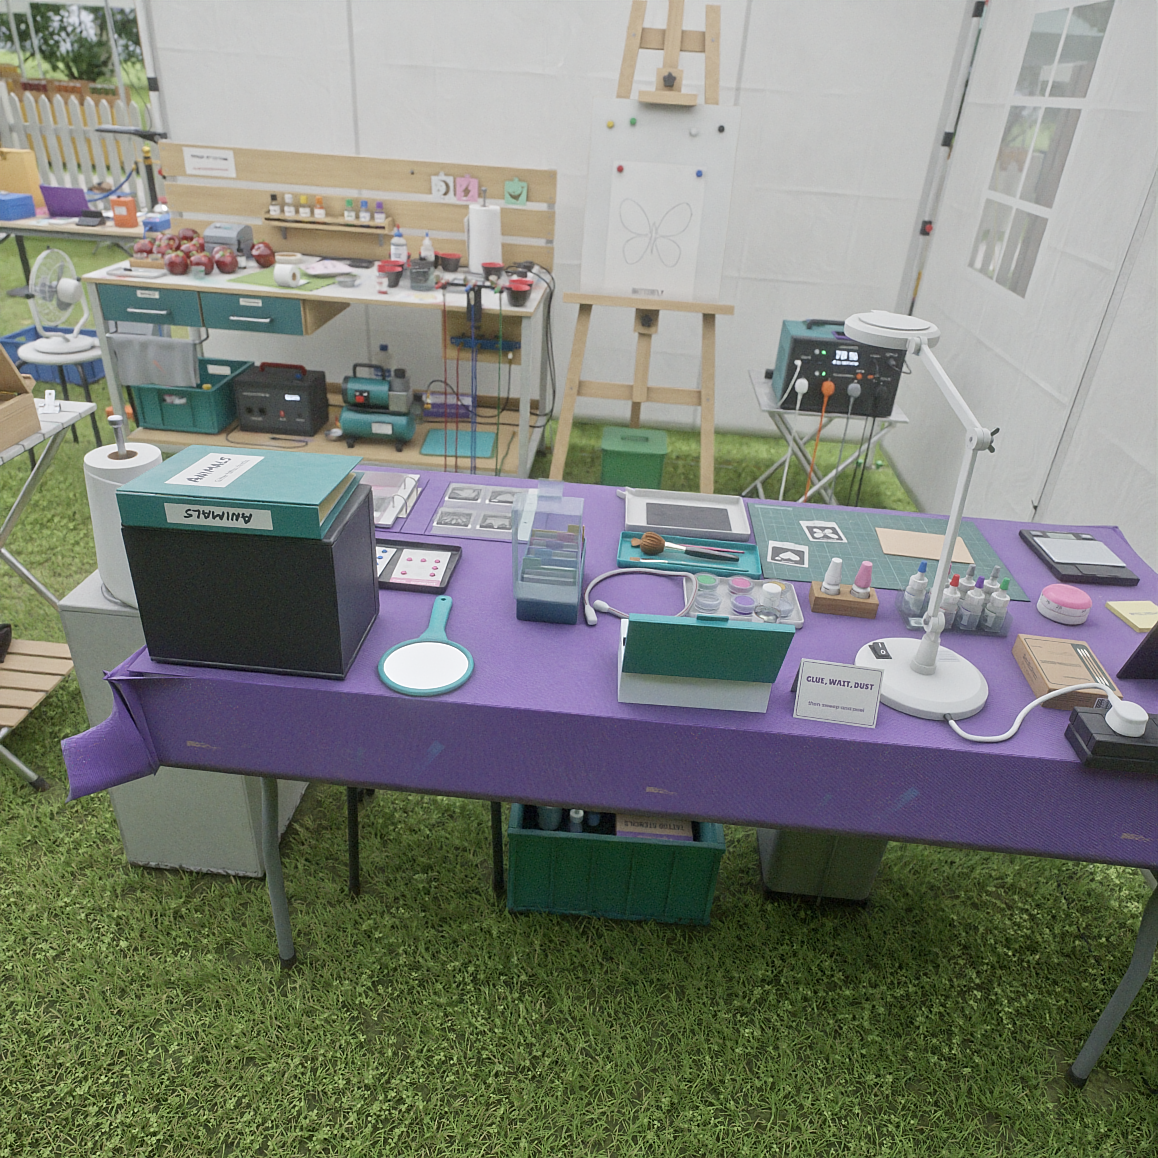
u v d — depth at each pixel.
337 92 3.330
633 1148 1.345
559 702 1.091
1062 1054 1.521
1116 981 1.622
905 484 3.423
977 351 2.838
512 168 3.218
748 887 1.768
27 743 2.036
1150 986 1.651
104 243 6.937
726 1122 1.374
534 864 1.644
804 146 3.299
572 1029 1.500
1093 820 1.096
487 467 3.127
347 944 1.627
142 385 3.159
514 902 1.698
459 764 1.130
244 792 1.622
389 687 1.097
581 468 3.690
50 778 1.951
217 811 1.651
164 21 3.258
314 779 1.162
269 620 1.064
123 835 1.703
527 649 1.188
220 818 1.659
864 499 3.540
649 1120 1.377
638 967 1.615
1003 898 1.812
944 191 3.288
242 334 3.823
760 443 4.013
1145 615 1.353
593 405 3.859
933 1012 1.548
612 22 3.151
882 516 1.630
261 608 1.056
